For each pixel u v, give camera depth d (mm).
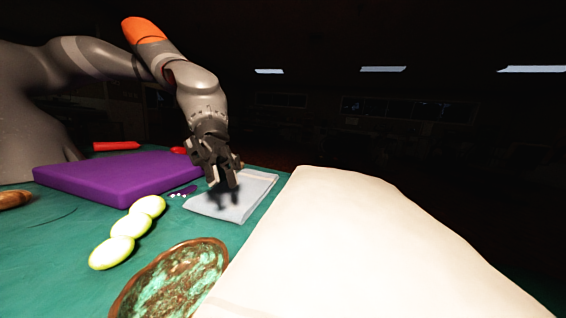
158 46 414
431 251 191
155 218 328
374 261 171
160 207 319
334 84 5810
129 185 358
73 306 174
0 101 367
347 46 3118
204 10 2538
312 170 495
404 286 147
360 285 147
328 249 180
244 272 163
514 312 138
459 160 3142
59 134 467
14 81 379
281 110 6912
